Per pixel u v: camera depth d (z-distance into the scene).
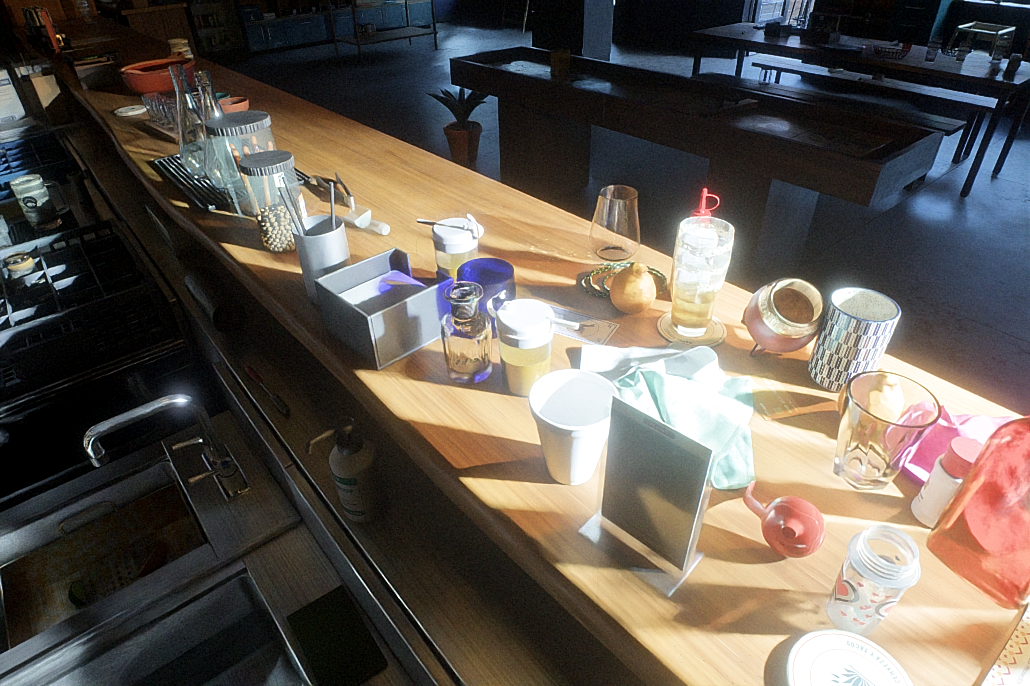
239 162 1.057
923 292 2.976
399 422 0.757
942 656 0.498
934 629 0.517
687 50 8.105
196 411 0.994
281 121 1.872
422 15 9.926
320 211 1.289
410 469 0.921
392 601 0.761
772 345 0.775
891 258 3.267
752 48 4.647
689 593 0.555
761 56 7.726
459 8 10.770
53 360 1.312
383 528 0.834
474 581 0.765
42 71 2.541
